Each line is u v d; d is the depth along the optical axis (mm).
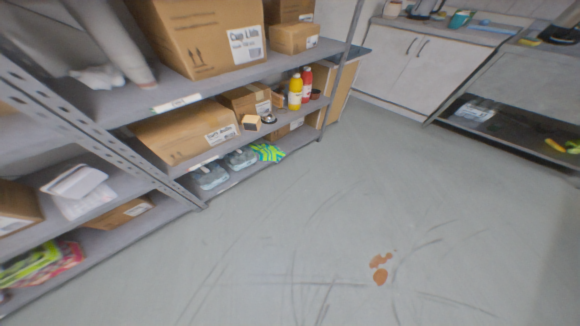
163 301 974
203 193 1246
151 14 532
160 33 583
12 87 387
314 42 914
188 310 952
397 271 1083
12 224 657
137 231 1076
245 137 1049
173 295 991
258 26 686
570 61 1075
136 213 1108
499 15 1472
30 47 625
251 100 1014
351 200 1378
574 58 1060
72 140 519
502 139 1568
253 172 1380
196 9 541
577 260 1139
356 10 869
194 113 876
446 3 1600
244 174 1353
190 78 684
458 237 1217
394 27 1534
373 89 2024
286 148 1532
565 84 1147
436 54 1484
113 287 1009
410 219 1291
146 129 798
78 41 681
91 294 988
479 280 1062
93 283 1019
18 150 465
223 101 1024
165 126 813
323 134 1848
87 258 981
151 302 971
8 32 579
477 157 1684
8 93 388
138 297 983
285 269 1080
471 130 1660
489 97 1415
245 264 1093
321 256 1128
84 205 763
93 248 1013
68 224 715
